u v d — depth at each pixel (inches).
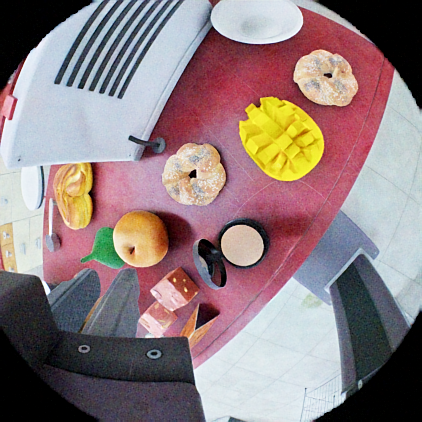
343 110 8.76
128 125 10.67
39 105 5.25
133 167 13.98
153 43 7.92
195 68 11.18
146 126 12.21
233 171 11.67
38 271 102.04
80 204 14.92
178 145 12.53
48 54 4.07
